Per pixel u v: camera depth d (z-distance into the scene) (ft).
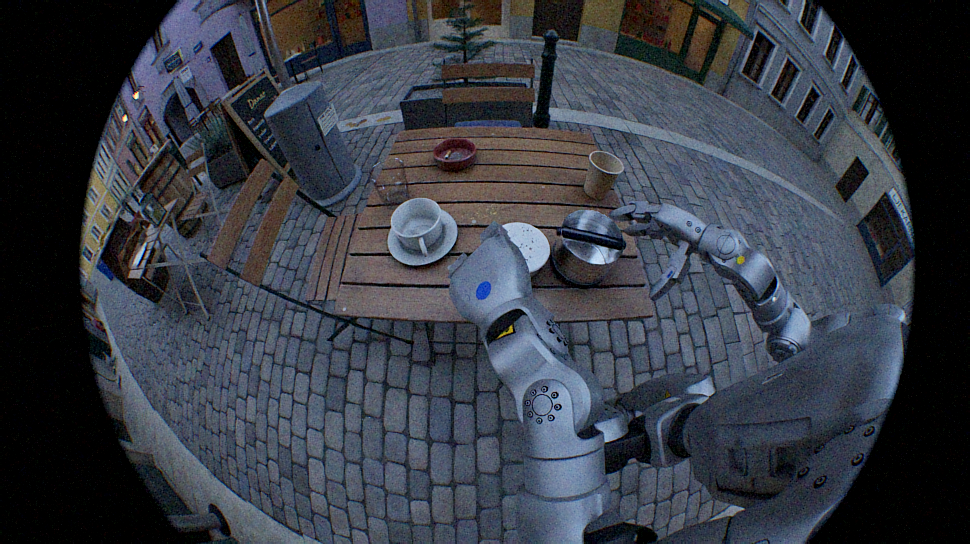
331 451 2.631
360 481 2.455
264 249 1.823
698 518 1.868
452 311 1.400
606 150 6.117
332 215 2.825
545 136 2.266
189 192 4.012
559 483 0.389
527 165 2.035
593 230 1.534
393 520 2.190
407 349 3.544
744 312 3.859
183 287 3.645
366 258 1.552
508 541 2.112
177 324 3.082
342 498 2.239
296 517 1.805
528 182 1.927
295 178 5.568
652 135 6.928
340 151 4.408
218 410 2.437
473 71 2.914
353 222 2.738
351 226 2.706
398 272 1.509
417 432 2.947
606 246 1.324
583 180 1.958
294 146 3.462
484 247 0.856
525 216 1.741
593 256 1.582
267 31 1.645
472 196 1.824
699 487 2.228
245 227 4.697
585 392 0.478
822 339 0.304
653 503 2.261
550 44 4.326
